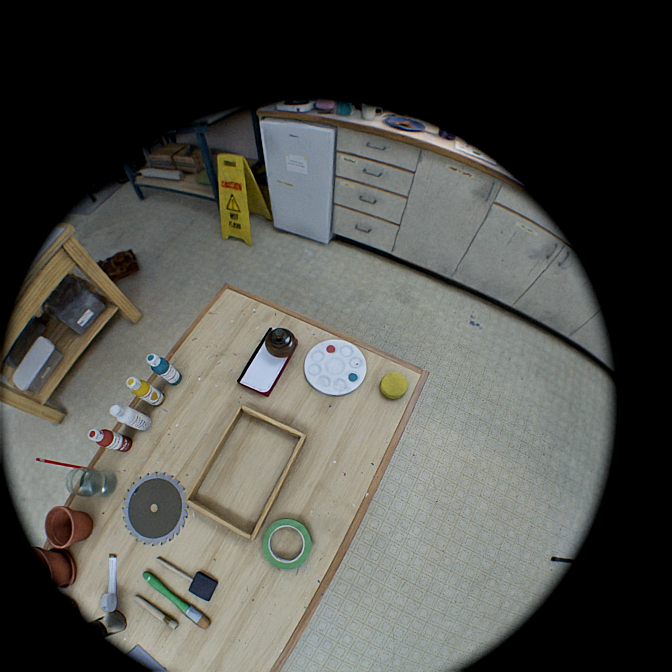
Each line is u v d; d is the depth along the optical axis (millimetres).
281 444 679
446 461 1493
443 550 1341
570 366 1665
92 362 1773
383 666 1163
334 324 1806
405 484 1460
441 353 1715
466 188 1223
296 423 702
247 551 605
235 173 1650
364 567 1331
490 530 1361
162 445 692
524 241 1285
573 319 1474
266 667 520
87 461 1544
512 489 1426
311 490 647
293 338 707
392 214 1581
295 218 1911
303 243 2063
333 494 642
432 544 1354
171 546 611
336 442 683
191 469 670
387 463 662
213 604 568
